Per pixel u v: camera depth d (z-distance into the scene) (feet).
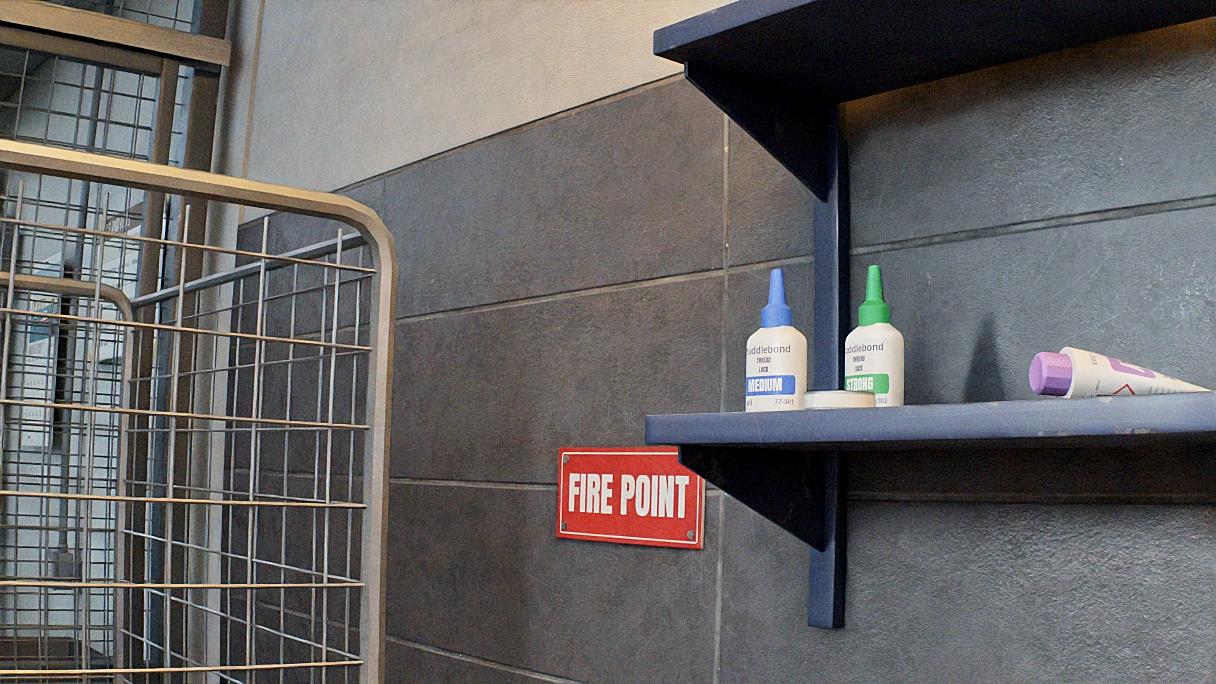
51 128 9.834
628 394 3.737
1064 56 2.672
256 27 6.349
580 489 3.850
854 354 2.601
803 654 3.106
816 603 3.036
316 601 5.168
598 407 3.840
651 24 3.862
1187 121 2.418
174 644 6.041
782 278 2.709
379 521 3.622
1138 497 2.438
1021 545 2.651
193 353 4.933
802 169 3.088
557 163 4.128
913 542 2.884
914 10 2.453
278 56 6.124
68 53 5.754
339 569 5.029
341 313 5.211
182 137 6.357
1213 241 2.355
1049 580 2.583
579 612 3.813
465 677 4.258
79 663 5.739
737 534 3.334
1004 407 2.019
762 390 2.660
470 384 4.397
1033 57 2.738
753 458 2.891
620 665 3.642
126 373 5.559
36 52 5.675
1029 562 2.629
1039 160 2.709
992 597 2.693
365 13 5.411
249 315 5.976
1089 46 2.620
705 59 2.831
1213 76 2.372
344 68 5.507
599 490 3.780
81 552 7.973
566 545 3.895
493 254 4.365
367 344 5.007
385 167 5.096
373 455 3.638
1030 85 2.741
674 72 3.756
